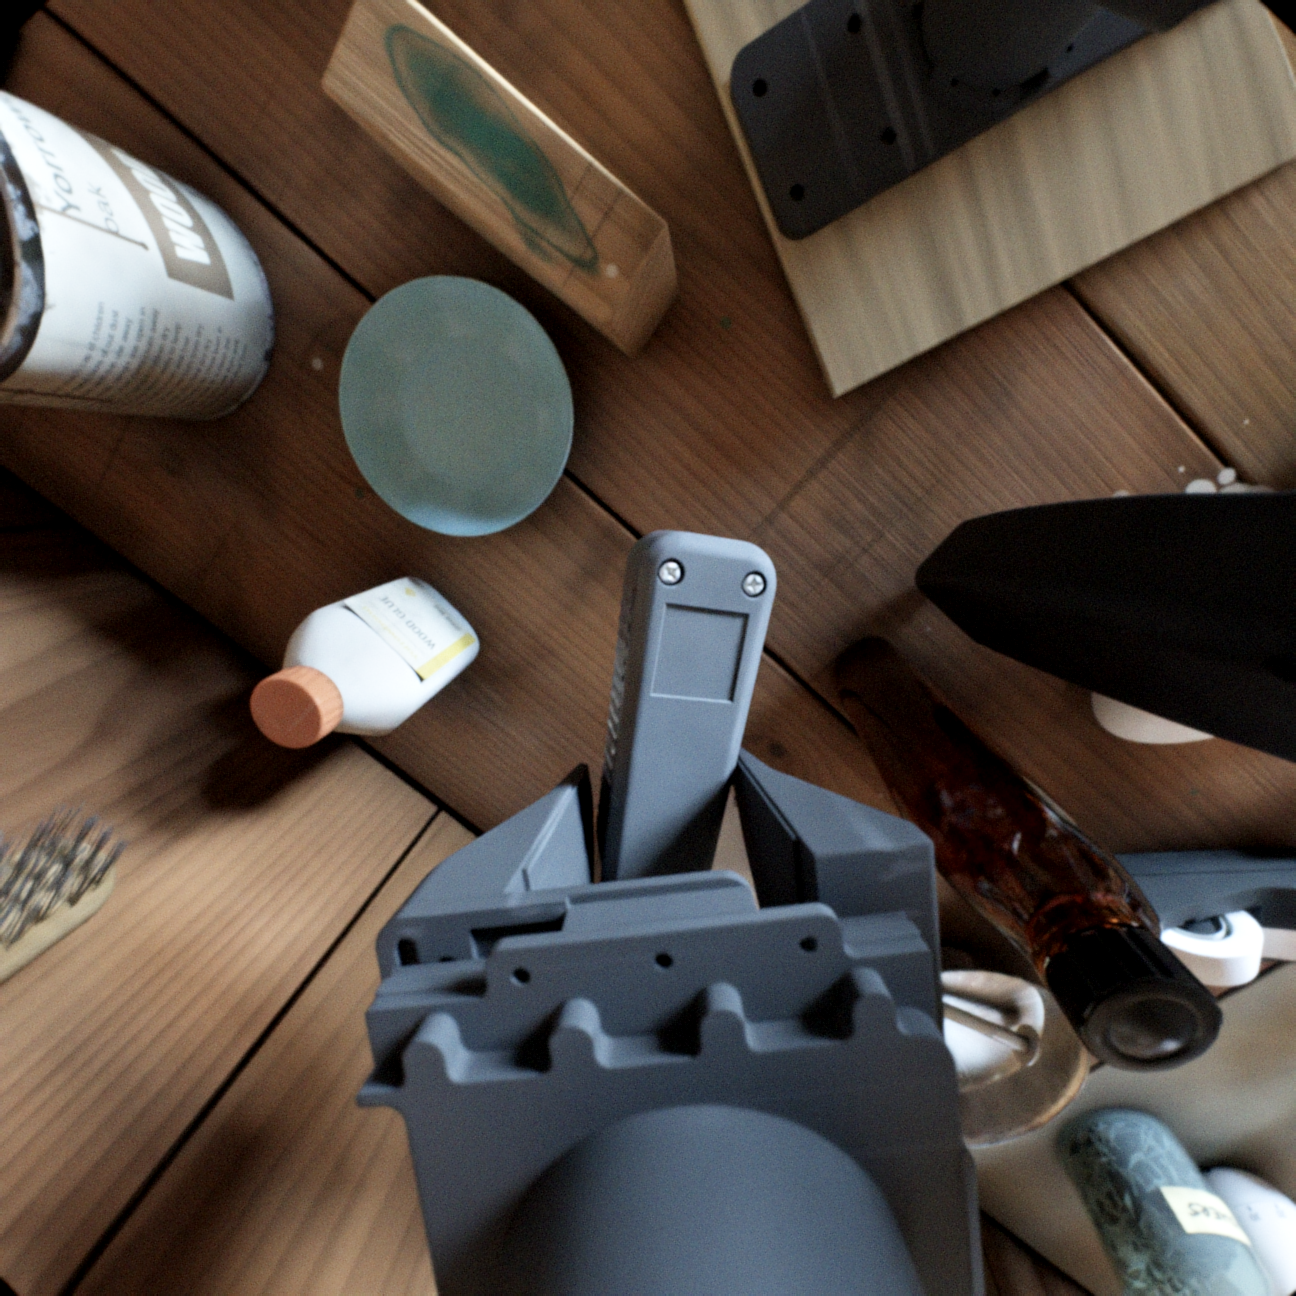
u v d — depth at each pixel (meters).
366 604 0.286
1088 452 0.298
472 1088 0.081
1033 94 0.242
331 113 0.281
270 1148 0.218
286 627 0.368
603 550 0.335
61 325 0.219
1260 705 0.116
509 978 0.084
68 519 0.364
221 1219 0.197
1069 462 0.300
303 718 0.235
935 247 0.269
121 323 0.238
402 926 0.096
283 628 0.368
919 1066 0.080
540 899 0.097
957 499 0.311
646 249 0.211
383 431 0.316
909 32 0.240
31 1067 0.194
